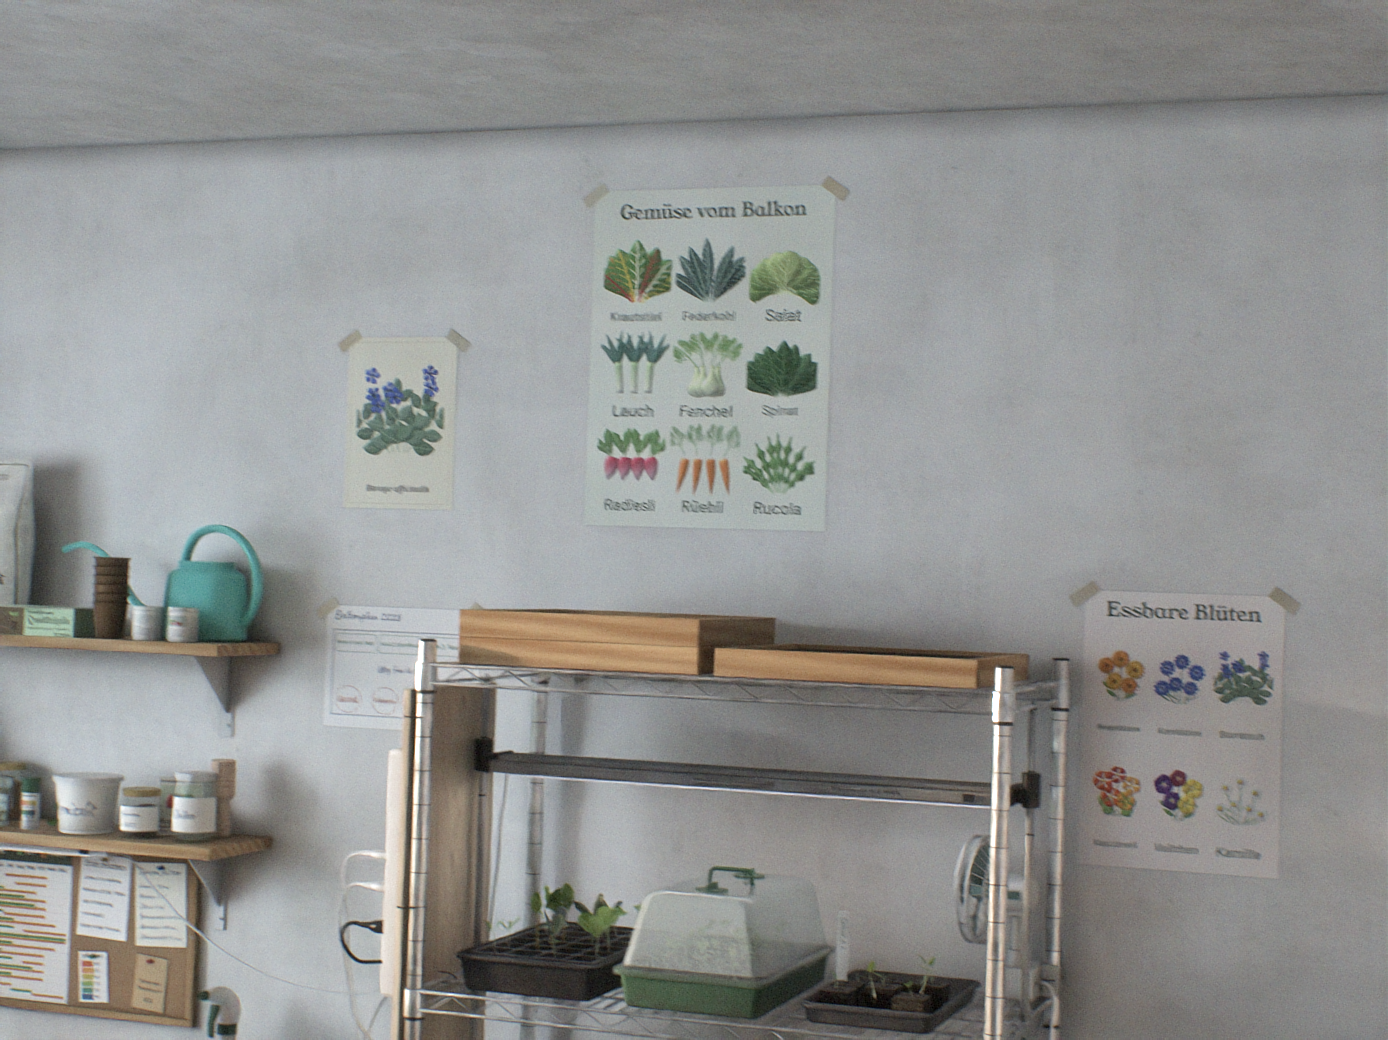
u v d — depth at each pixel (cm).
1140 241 336.7
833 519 351.5
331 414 382.9
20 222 406.3
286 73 335.8
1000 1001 293.3
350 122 371.4
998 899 293.5
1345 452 325.3
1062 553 339.0
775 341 355.8
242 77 339.6
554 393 368.7
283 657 384.3
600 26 300.4
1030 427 341.3
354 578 380.2
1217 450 331.6
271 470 386.5
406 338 378.4
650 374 362.9
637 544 362.7
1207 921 329.6
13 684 403.1
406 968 324.7
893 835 346.3
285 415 386.0
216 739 388.3
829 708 350.6
